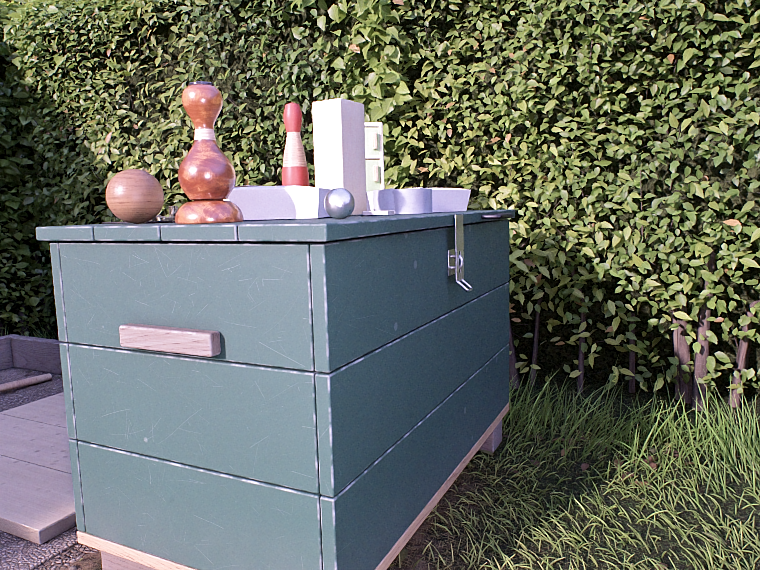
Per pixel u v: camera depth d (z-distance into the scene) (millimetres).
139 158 2286
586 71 1650
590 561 952
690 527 1042
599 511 1104
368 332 756
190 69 2366
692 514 1085
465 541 1018
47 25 2332
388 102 1792
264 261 691
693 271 1538
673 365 1657
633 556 962
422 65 1921
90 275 829
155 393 800
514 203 1764
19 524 1055
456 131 1875
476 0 1796
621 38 1514
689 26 1407
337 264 680
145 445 822
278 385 705
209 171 768
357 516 745
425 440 949
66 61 2497
